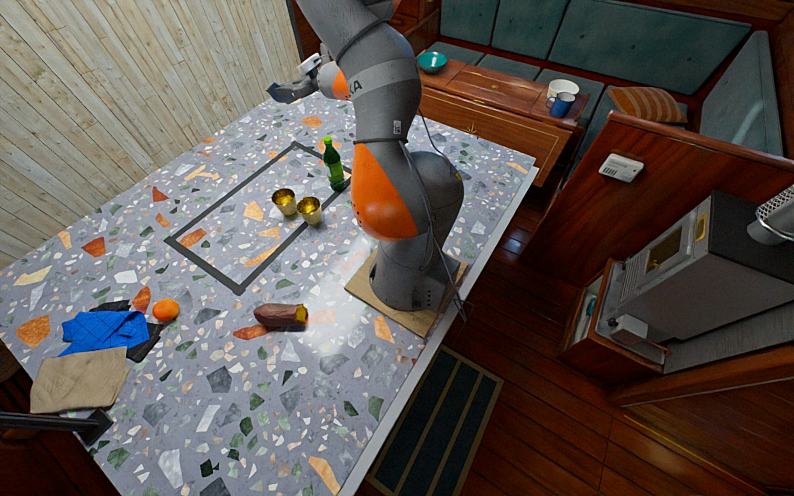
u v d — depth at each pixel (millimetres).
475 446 1349
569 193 1365
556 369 1528
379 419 735
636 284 1116
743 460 1209
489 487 1272
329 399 761
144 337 850
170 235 1056
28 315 898
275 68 1481
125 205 1138
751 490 1255
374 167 540
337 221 1080
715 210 912
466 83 1663
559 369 1528
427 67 1659
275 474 678
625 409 1425
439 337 847
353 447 704
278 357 820
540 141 1553
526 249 1776
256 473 680
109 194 1143
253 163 1259
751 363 861
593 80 2308
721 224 882
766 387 882
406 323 852
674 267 967
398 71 505
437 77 1702
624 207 1275
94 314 869
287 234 1051
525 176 1193
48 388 778
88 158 1043
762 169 947
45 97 895
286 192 1069
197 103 1256
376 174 541
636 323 1158
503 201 1122
